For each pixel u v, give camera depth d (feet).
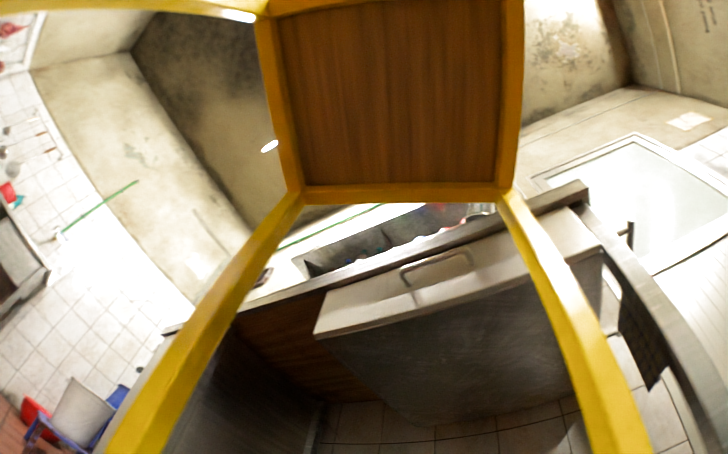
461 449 2.176
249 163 9.360
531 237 1.062
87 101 5.666
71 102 5.153
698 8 2.131
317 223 9.781
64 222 4.635
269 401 2.703
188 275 7.691
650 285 0.800
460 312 1.409
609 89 6.047
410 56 1.274
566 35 5.598
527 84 6.642
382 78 1.359
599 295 1.220
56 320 3.842
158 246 7.061
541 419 1.992
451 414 2.173
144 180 7.194
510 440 2.000
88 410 2.233
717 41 2.112
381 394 2.064
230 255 9.530
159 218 7.366
